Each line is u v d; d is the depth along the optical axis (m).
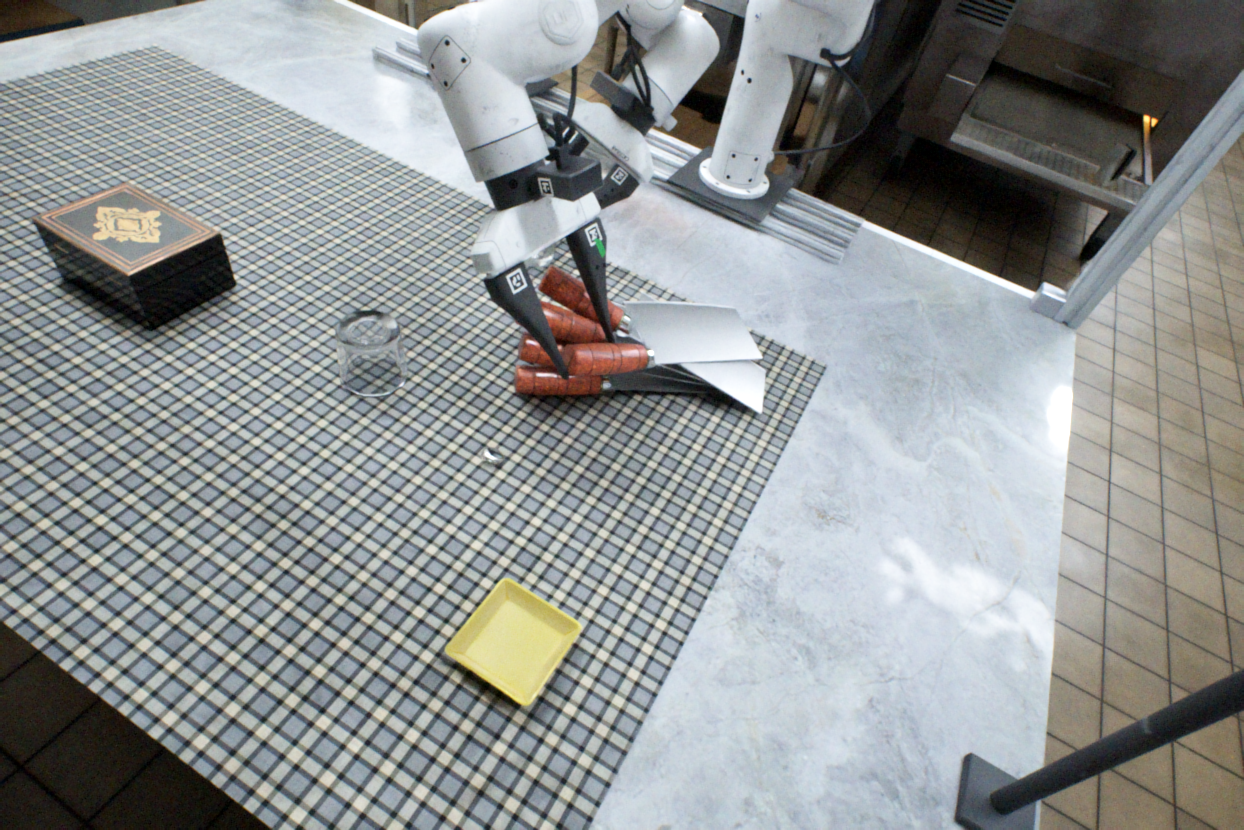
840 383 0.924
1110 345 2.627
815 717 0.606
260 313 0.812
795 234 1.131
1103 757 0.472
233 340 0.775
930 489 0.821
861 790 0.571
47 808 1.092
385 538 0.645
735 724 0.588
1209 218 3.682
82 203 0.766
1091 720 1.538
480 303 0.897
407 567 0.629
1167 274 3.131
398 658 0.573
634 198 1.153
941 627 0.693
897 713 0.622
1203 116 2.540
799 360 0.940
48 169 0.919
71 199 0.887
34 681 1.207
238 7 1.373
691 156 1.278
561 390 0.791
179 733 0.507
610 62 2.690
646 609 0.645
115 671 0.527
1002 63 2.736
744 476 0.779
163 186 0.940
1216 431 2.374
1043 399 0.984
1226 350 2.764
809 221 1.174
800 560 0.716
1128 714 1.565
